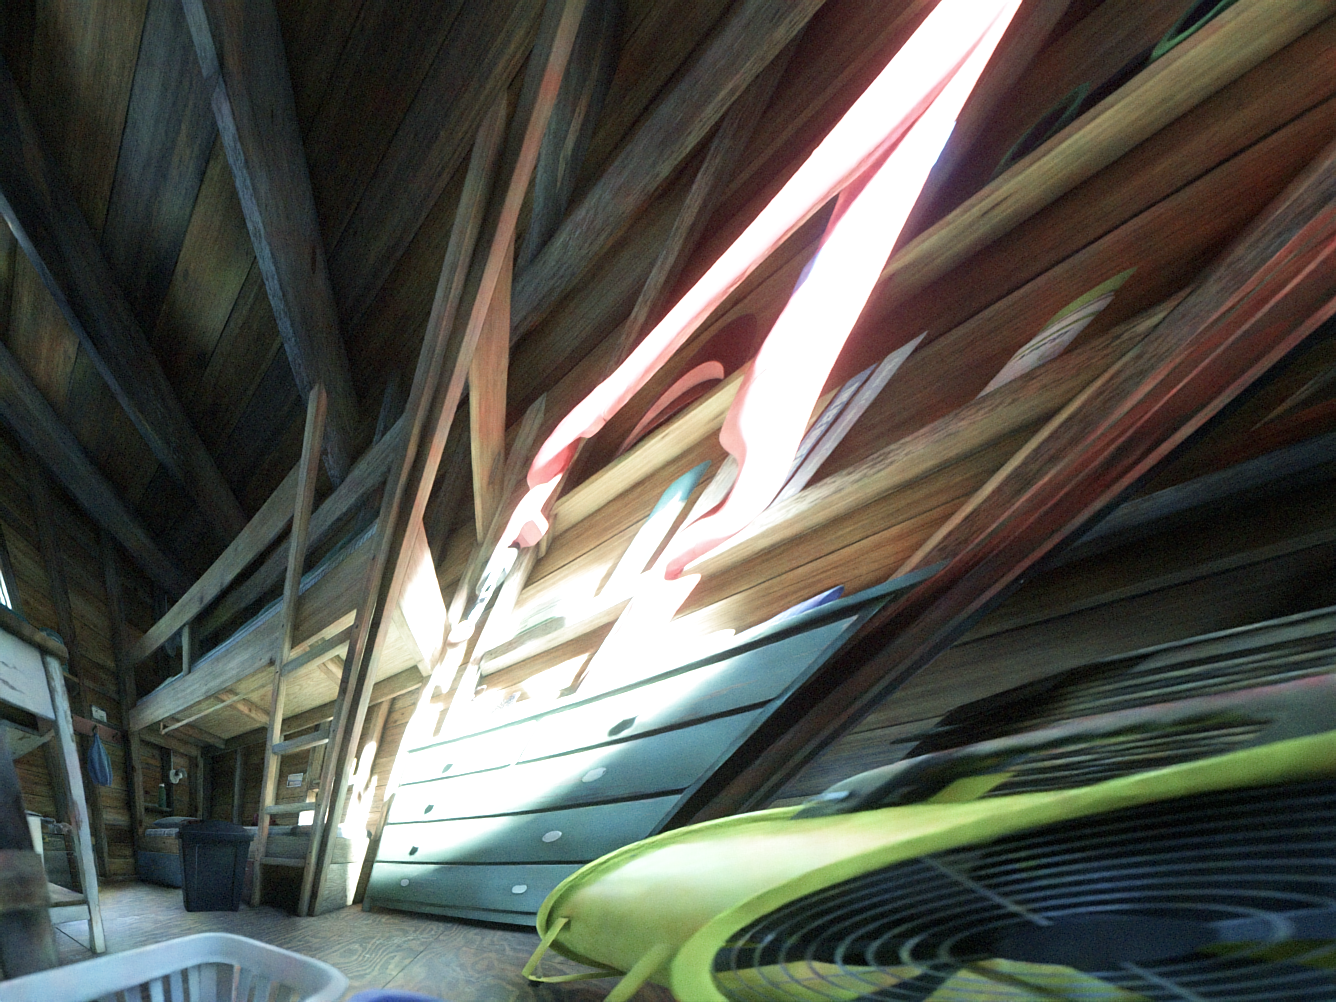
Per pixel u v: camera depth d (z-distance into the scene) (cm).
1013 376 115.9
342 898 186.7
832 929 53.0
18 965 36.2
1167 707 51.8
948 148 118.2
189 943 46.8
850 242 99.1
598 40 132.6
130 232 151.4
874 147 94.9
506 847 134.5
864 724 130.1
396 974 91.6
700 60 132.1
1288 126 113.0
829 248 100.1
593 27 129.8
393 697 194.3
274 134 134.2
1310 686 48.0
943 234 118.0
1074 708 96.1
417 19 132.3
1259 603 114.4
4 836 31.5
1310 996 50.0
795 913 56.7
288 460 193.8
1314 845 46.0
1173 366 96.4
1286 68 113.4
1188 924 48.1
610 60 138.5
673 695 110.1
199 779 302.0
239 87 126.3
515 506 161.6
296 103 137.2
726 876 58.6
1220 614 115.4
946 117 95.7
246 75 127.1
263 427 184.1
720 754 107.9
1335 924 48.0
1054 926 49.5
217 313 161.1
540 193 139.5
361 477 179.9
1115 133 114.6
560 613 148.4
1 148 137.7
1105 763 96.3
